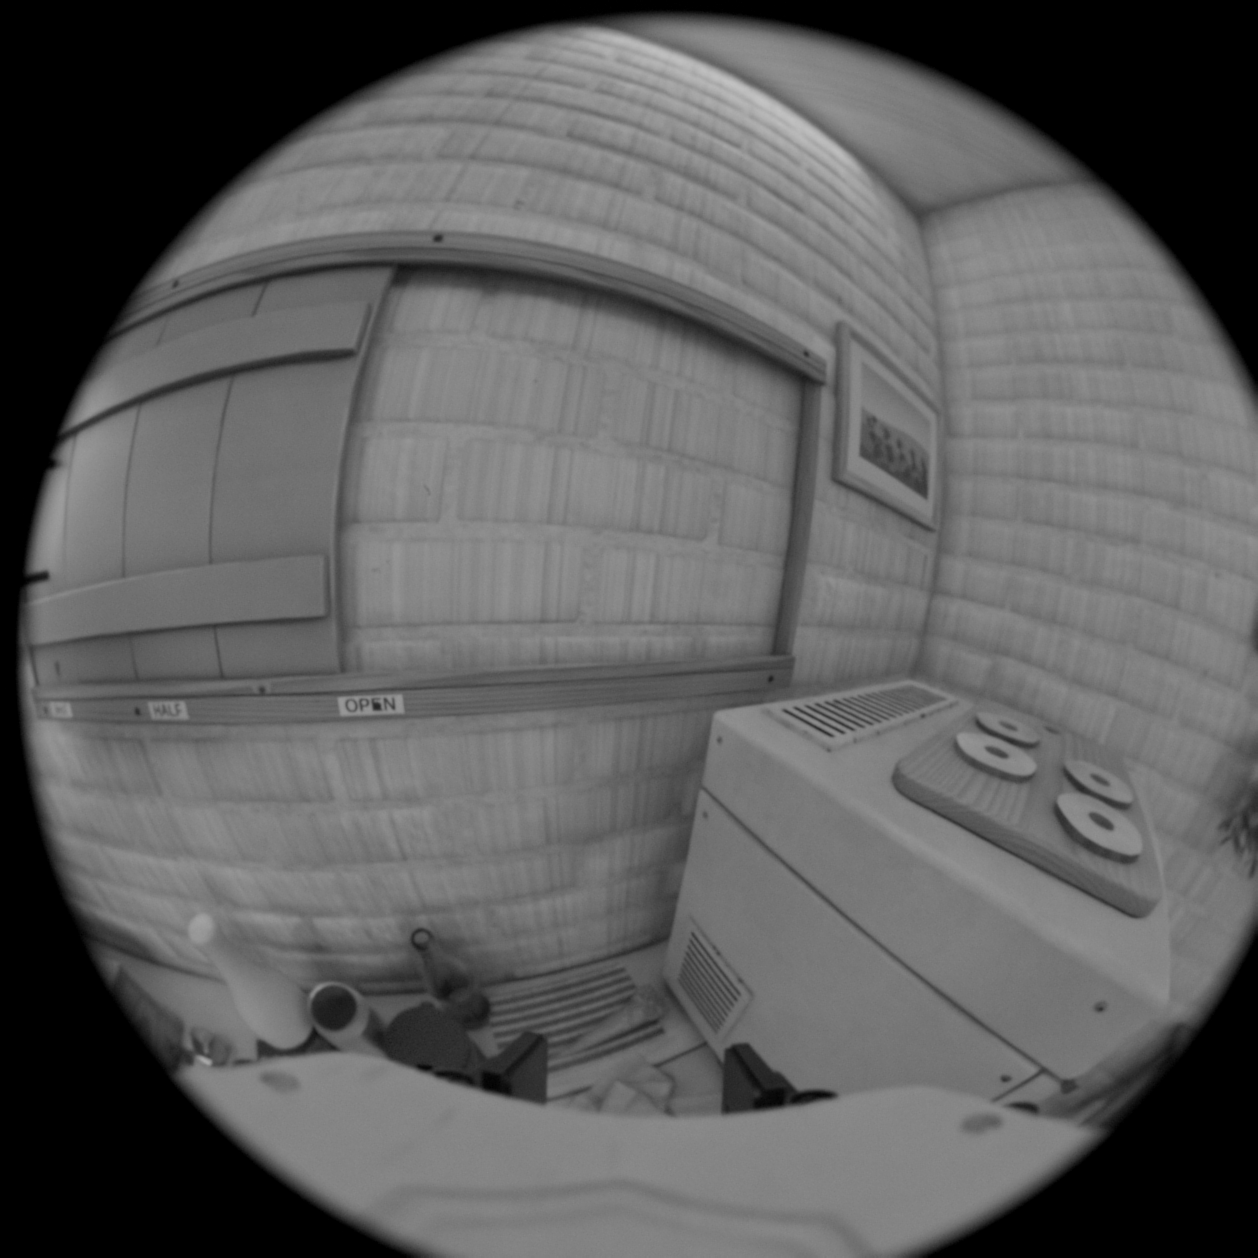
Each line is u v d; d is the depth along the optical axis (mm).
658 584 326
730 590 364
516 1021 314
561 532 277
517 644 282
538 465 250
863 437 386
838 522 414
